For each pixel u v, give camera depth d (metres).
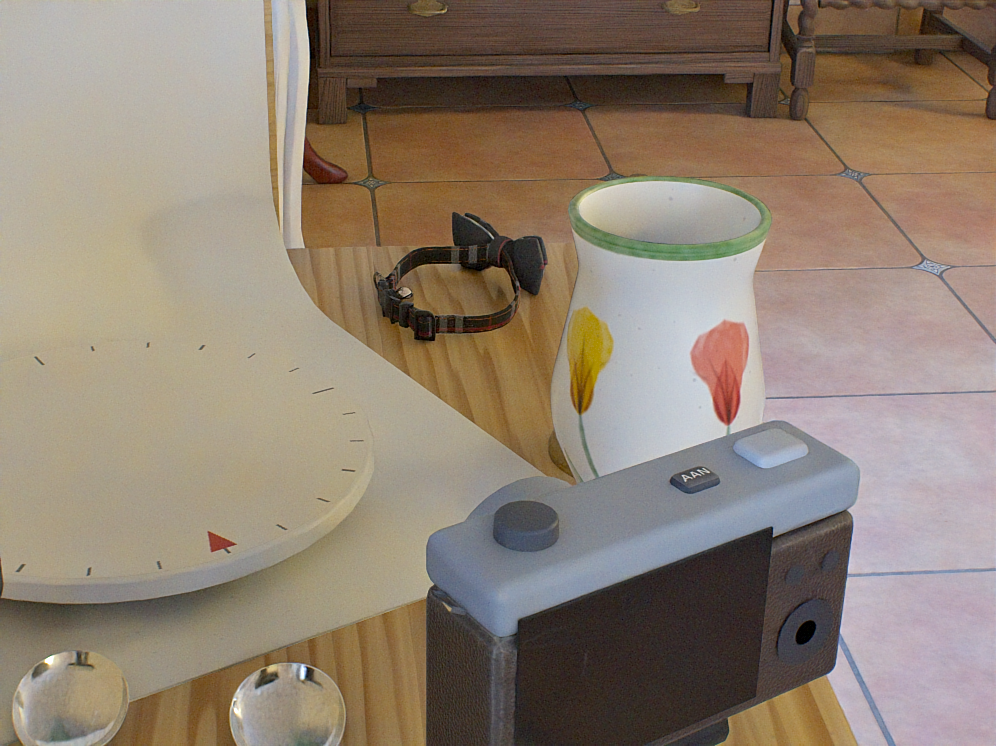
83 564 0.610
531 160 3.275
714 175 3.218
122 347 0.770
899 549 2.045
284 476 0.669
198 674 0.594
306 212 3.006
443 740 0.409
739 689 0.429
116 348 0.769
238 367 0.754
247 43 0.844
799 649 0.437
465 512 0.695
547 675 0.386
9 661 0.599
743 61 3.482
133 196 0.841
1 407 0.716
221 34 0.835
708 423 0.581
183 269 0.856
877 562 2.018
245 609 0.630
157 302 0.844
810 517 0.421
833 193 3.142
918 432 2.312
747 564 0.412
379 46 3.392
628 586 0.391
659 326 0.570
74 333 0.819
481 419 0.770
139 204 0.844
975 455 2.257
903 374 2.471
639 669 0.404
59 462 0.675
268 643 0.611
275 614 0.628
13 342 0.805
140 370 0.750
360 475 0.671
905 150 3.369
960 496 2.160
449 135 3.400
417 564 0.660
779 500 0.412
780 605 0.427
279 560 0.630
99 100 0.812
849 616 1.916
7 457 0.678
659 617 0.401
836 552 0.431
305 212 3.006
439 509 0.697
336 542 0.673
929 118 3.556
